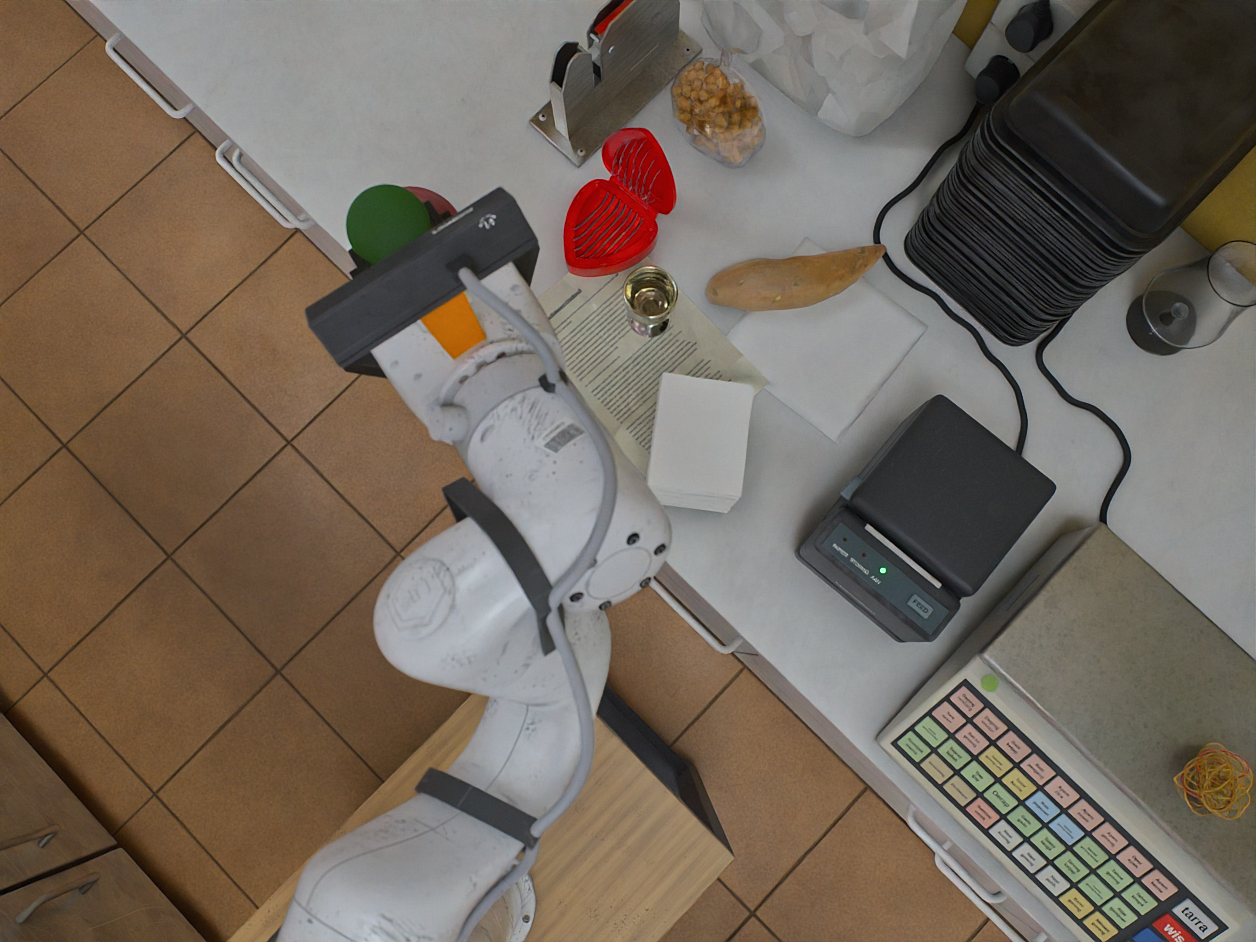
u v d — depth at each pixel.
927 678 1.020
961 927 1.830
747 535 1.044
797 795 1.868
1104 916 0.934
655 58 1.124
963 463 0.919
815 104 1.084
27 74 2.109
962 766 0.952
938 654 1.024
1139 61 0.788
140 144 2.082
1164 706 0.906
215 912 1.837
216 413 1.989
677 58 1.125
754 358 1.074
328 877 0.477
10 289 2.032
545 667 0.520
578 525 0.473
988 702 0.933
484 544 0.486
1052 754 0.924
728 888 1.843
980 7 1.076
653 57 1.118
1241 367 1.072
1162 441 1.059
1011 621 0.919
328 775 1.876
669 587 1.768
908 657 1.023
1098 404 1.066
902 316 1.082
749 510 1.048
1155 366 1.072
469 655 0.478
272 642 1.916
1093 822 0.920
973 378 1.071
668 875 1.113
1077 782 0.921
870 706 1.015
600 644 0.555
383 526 1.951
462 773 0.569
